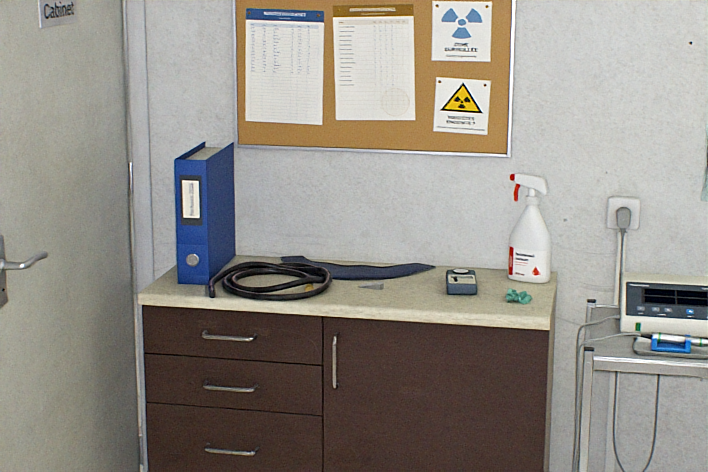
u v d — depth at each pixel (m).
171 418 3.145
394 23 3.202
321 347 3.022
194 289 3.100
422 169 3.285
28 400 2.837
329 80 3.269
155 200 3.455
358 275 3.207
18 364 2.775
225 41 3.314
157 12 3.333
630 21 3.097
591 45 3.129
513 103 3.200
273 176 3.371
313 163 3.341
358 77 3.252
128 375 3.508
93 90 3.156
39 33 2.815
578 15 3.119
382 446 3.048
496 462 2.998
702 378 3.261
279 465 3.114
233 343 3.065
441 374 2.976
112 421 3.394
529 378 2.935
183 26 3.328
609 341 2.868
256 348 3.056
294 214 3.383
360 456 3.065
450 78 3.205
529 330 2.909
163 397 3.136
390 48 3.218
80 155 3.087
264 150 3.360
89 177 3.153
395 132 3.265
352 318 2.989
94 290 3.220
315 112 3.296
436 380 2.982
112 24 3.271
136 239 3.480
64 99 2.973
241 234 3.427
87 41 3.103
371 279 3.188
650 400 3.302
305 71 3.276
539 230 3.138
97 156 3.202
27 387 2.828
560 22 3.131
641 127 3.149
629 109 3.145
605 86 3.144
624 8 3.093
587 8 3.111
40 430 2.911
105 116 3.247
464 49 3.181
